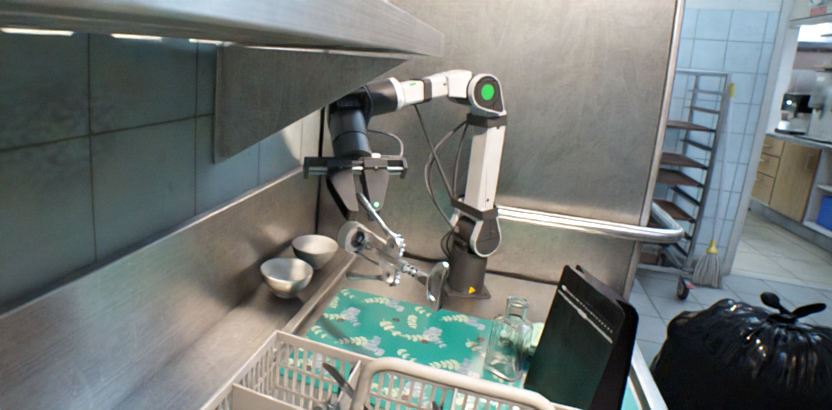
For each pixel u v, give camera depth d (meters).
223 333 0.723
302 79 0.661
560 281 0.562
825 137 3.442
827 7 4.083
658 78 0.792
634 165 0.830
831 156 3.256
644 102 0.808
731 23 2.569
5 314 0.394
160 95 0.601
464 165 0.977
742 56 2.566
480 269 0.860
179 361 0.643
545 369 0.549
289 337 0.526
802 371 1.055
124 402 0.549
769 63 2.508
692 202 2.446
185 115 0.656
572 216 0.893
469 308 0.825
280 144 0.955
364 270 0.977
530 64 0.892
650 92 0.801
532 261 0.939
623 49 0.813
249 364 0.473
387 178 0.643
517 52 0.900
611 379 0.464
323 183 1.127
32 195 0.438
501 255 0.966
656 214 0.912
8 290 0.420
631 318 0.444
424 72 0.988
